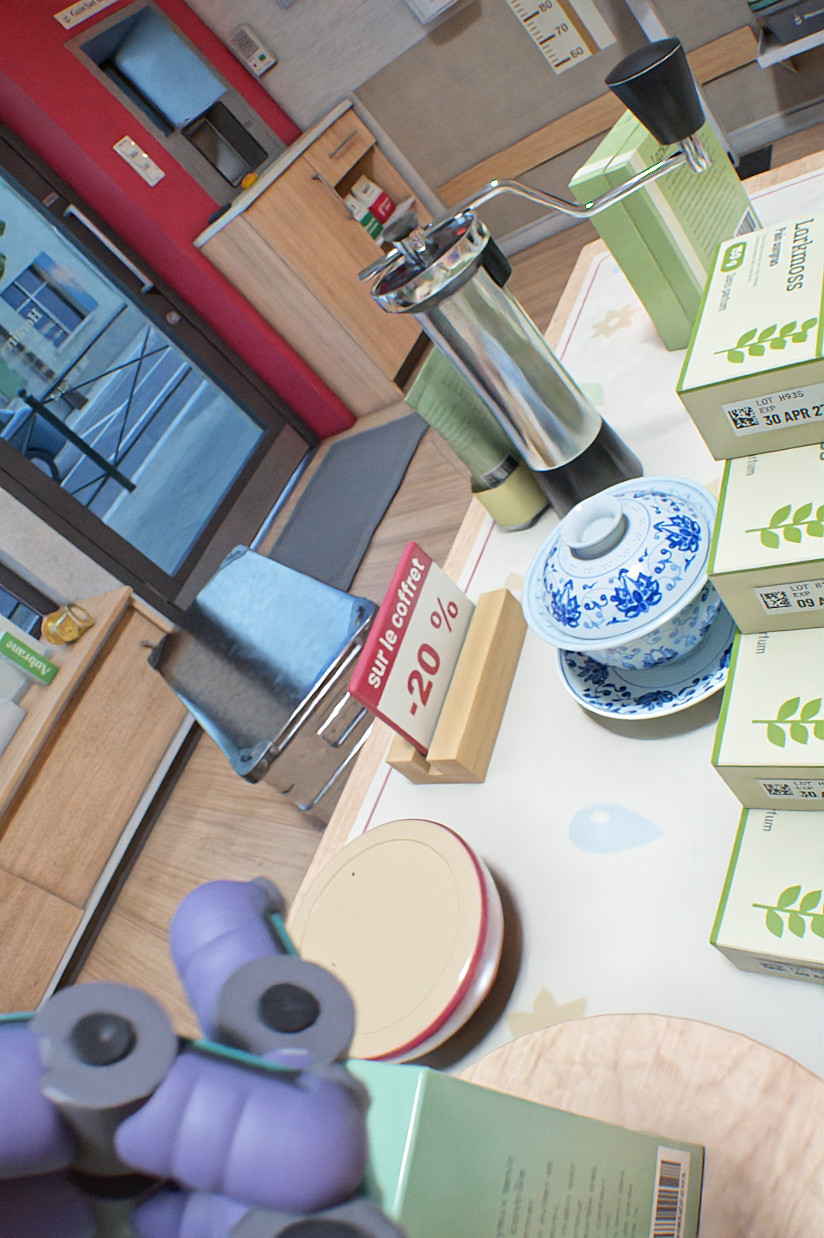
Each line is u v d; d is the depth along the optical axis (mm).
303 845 1707
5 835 1868
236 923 68
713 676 328
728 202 486
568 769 368
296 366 2895
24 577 2412
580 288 683
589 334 617
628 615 306
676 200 447
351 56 2619
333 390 3019
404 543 2230
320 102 2841
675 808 317
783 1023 235
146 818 2175
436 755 393
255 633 1693
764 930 228
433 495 2292
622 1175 151
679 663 351
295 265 2550
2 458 2285
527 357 399
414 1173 106
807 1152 171
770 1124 182
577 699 359
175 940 69
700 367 247
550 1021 293
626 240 460
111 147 2367
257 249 2526
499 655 424
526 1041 247
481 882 306
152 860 2086
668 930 285
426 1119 111
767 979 248
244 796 1980
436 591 426
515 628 440
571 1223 132
